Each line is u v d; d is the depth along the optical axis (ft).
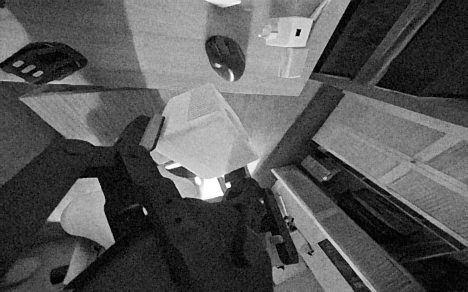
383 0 2.359
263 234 0.345
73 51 0.993
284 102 5.466
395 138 5.012
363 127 5.773
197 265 0.165
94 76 1.155
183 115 0.356
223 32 1.223
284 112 5.840
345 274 6.805
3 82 2.804
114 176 0.243
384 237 6.330
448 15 1.325
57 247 6.684
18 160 3.889
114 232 0.218
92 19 0.950
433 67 1.433
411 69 1.560
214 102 0.364
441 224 4.293
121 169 0.210
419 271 5.802
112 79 1.205
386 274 5.089
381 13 2.099
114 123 1.753
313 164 8.763
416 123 4.525
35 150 3.849
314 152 9.234
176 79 1.360
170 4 1.014
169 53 1.205
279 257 0.321
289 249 0.326
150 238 0.175
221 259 0.215
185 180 1.330
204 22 1.139
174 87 1.403
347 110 6.185
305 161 9.238
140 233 0.178
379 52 1.605
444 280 6.059
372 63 1.667
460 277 5.700
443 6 1.342
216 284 0.190
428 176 4.415
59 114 1.511
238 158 0.388
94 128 1.720
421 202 4.603
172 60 1.246
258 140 6.566
